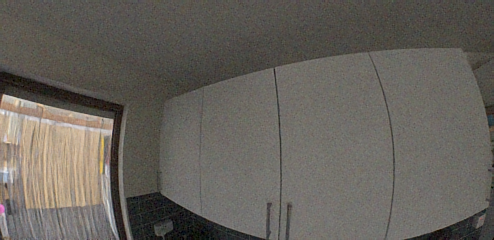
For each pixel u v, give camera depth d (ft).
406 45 1.210
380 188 0.800
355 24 1.275
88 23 0.880
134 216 1.777
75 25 0.771
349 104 1.161
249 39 1.904
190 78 3.135
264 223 1.305
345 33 1.501
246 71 2.916
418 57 0.703
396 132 0.829
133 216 1.757
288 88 1.549
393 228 0.560
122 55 1.824
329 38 1.690
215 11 1.350
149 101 2.724
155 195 2.409
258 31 1.727
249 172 1.564
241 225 1.430
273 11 1.355
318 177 1.174
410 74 0.778
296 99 1.475
